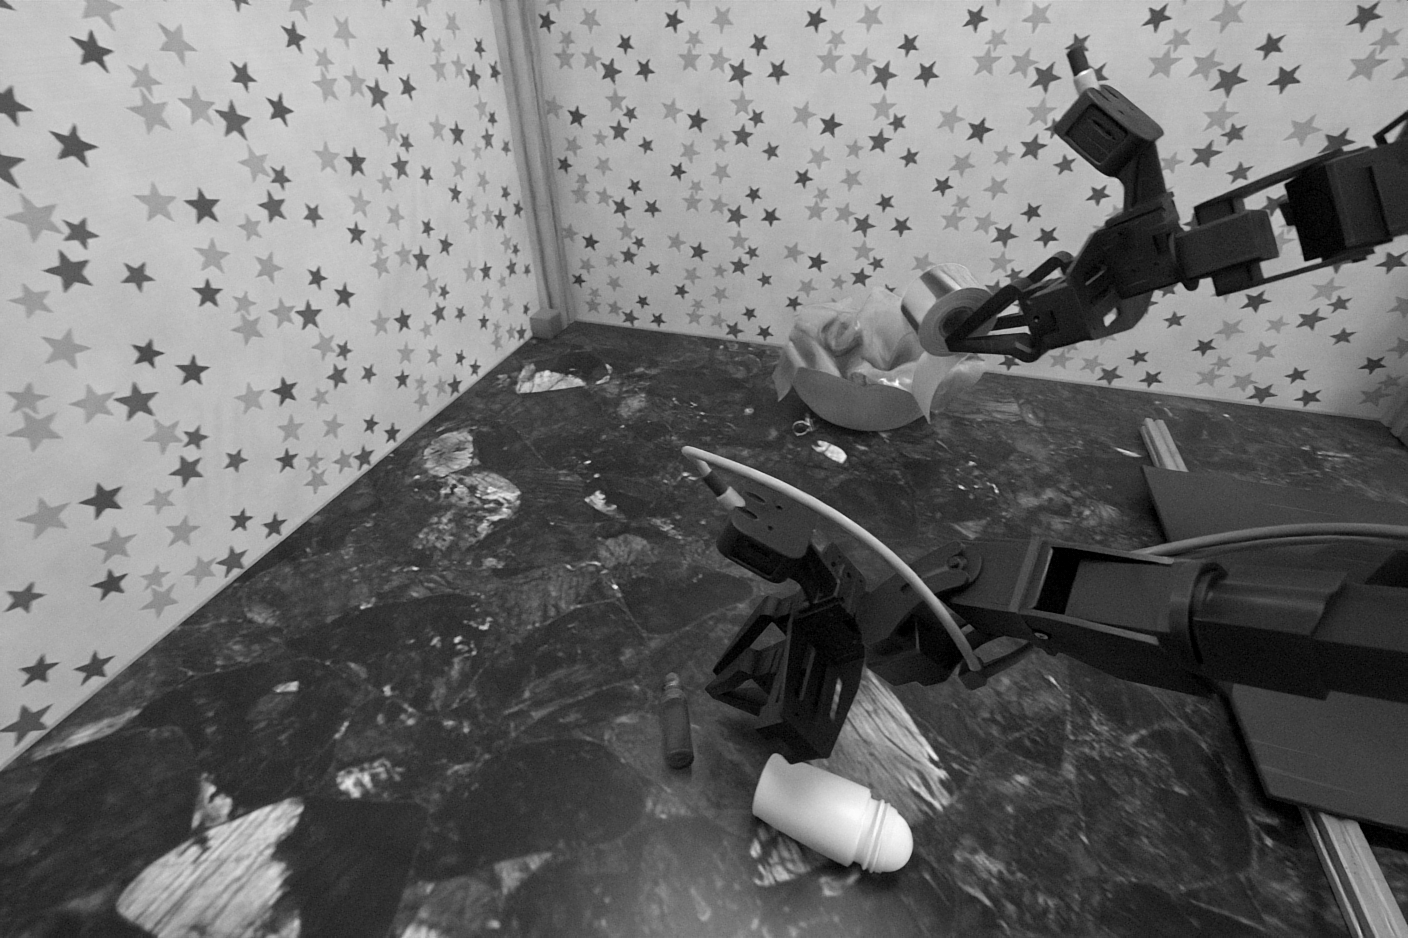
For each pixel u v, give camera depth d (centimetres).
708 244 97.0
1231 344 83.1
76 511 49.3
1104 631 27.5
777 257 94.9
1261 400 85.7
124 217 49.0
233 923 39.4
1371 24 63.6
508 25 85.4
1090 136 37.4
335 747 48.6
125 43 47.2
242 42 55.1
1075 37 71.0
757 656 41.5
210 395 57.6
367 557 65.1
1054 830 43.1
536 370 97.3
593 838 43.1
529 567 63.6
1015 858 41.7
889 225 87.7
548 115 93.5
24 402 45.2
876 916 39.2
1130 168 37.3
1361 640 21.2
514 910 39.7
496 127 89.2
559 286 105.0
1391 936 36.6
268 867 41.9
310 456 68.9
